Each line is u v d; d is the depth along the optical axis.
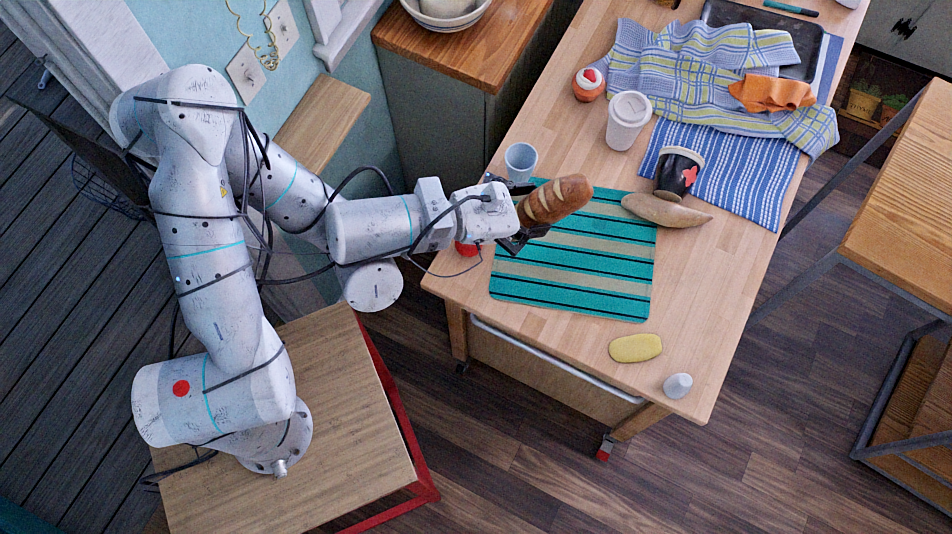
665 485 2.113
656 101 1.543
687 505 2.090
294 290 1.841
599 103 1.567
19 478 2.140
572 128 1.543
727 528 2.065
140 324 2.323
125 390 2.239
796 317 2.308
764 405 2.200
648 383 1.327
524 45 1.624
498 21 1.620
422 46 1.595
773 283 2.354
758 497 2.097
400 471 1.269
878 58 2.686
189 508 1.249
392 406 2.211
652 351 1.343
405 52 1.611
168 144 0.862
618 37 1.599
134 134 0.909
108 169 1.949
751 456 2.142
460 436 2.174
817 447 2.150
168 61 1.050
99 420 2.204
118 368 2.269
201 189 0.869
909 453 1.895
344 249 1.024
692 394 1.319
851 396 2.208
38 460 2.160
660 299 1.391
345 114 1.445
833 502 2.089
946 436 1.694
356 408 1.313
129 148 0.933
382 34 1.609
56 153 2.575
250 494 1.257
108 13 0.889
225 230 0.892
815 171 2.514
